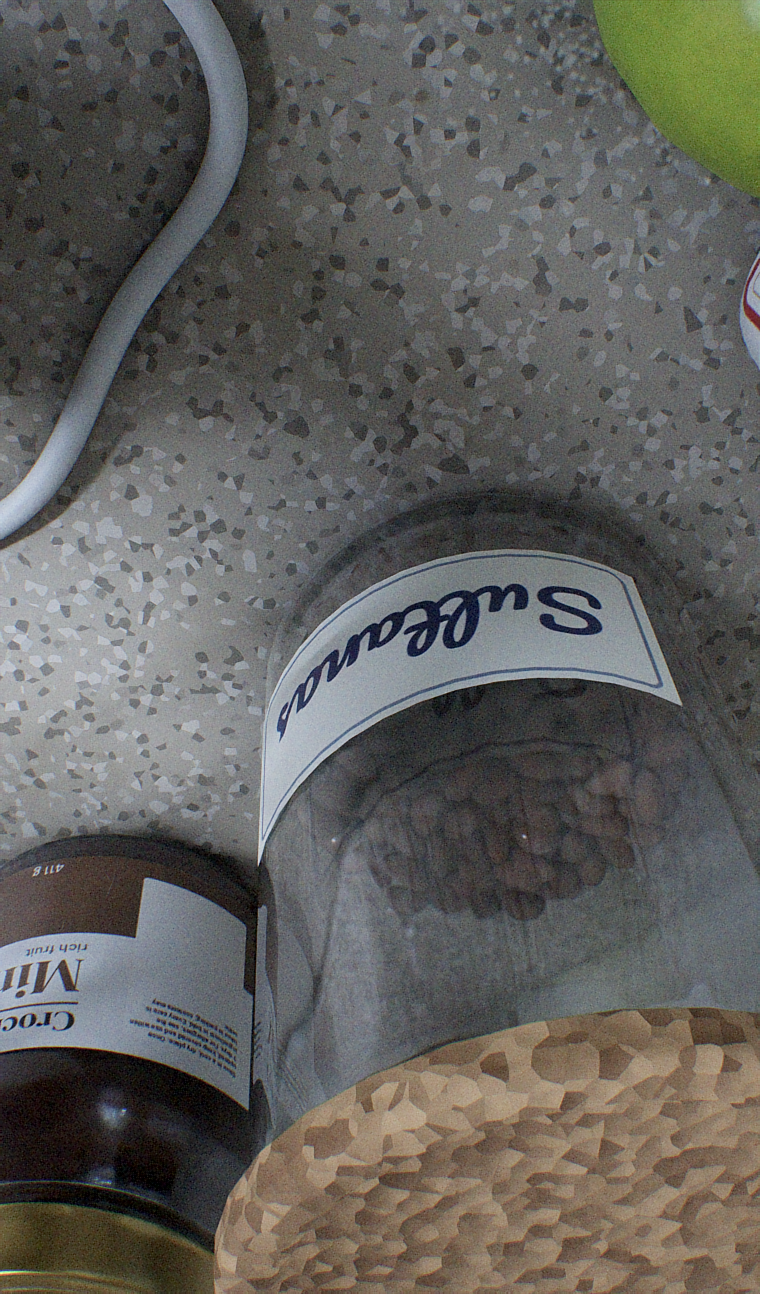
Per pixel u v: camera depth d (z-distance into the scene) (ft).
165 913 0.826
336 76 0.653
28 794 0.876
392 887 0.819
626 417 0.761
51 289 0.702
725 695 0.865
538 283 0.717
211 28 0.619
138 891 0.834
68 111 0.653
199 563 0.794
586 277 0.717
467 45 0.648
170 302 0.711
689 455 0.775
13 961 0.780
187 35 0.627
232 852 0.910
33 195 0.675
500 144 0.676
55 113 0.653
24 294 0.703
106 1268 0.618
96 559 0.789
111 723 0.850
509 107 0.666
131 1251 0.633
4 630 0.810
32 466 0.755
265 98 0.657
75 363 0.725
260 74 0.650
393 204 0.690
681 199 0.696
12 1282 0.610
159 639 0.820
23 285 0.700
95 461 0.756
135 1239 0.640
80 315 0.711
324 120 0.665
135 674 0.832
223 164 0.655
